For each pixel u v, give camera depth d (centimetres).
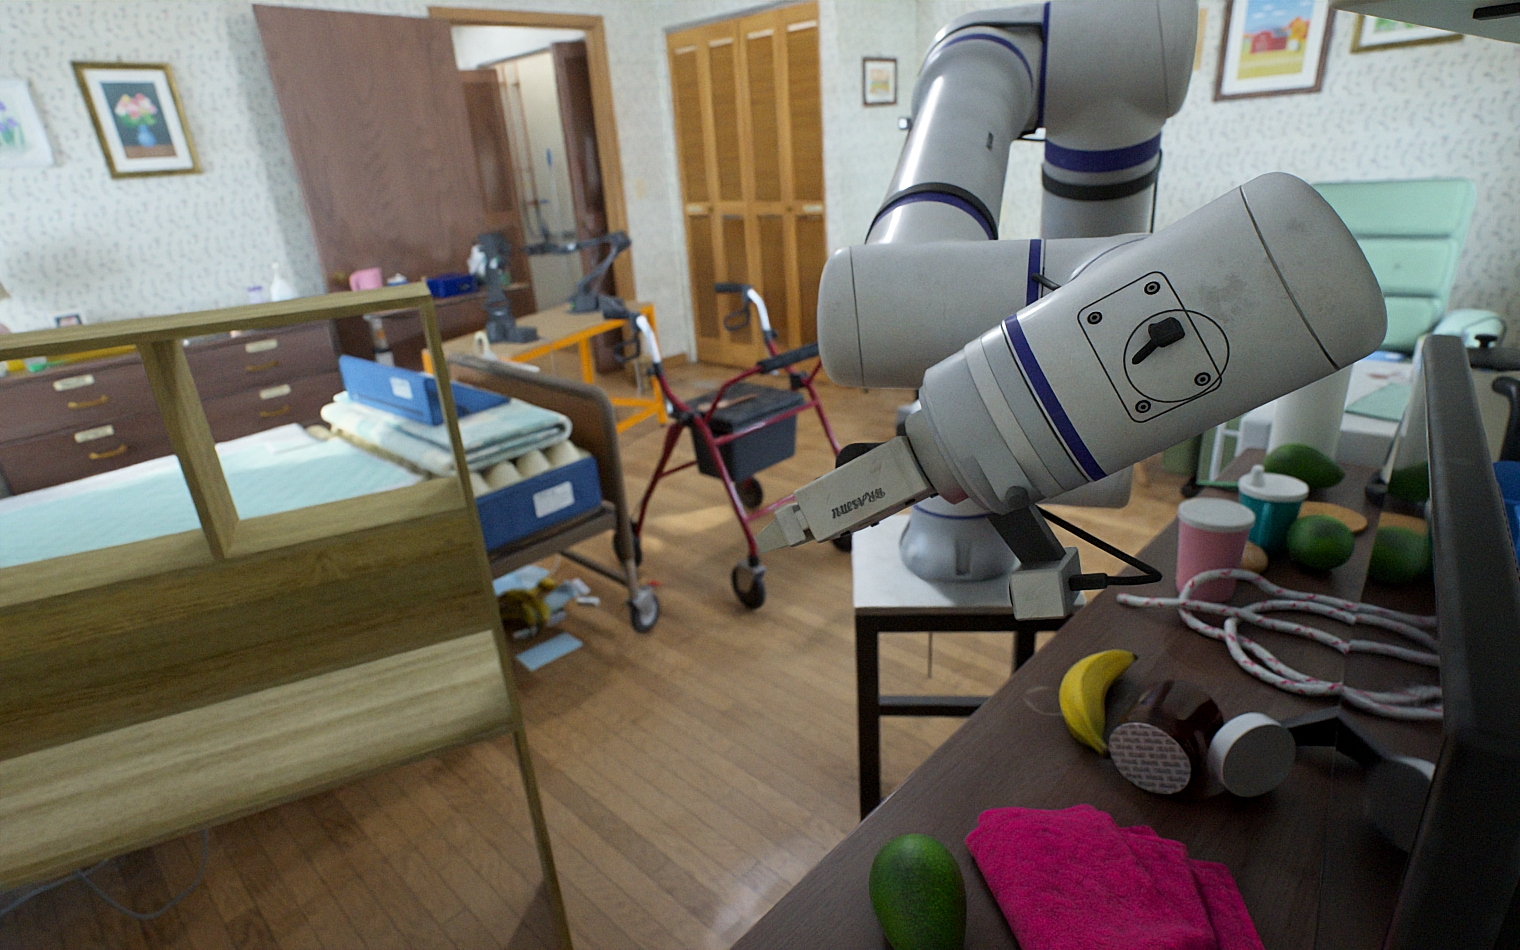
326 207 361.4
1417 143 320.0
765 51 440.7
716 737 201.5
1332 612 92.7
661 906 157.1
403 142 384.8
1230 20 347.5
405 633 103.1
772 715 207.8
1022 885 60.0
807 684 218.6
